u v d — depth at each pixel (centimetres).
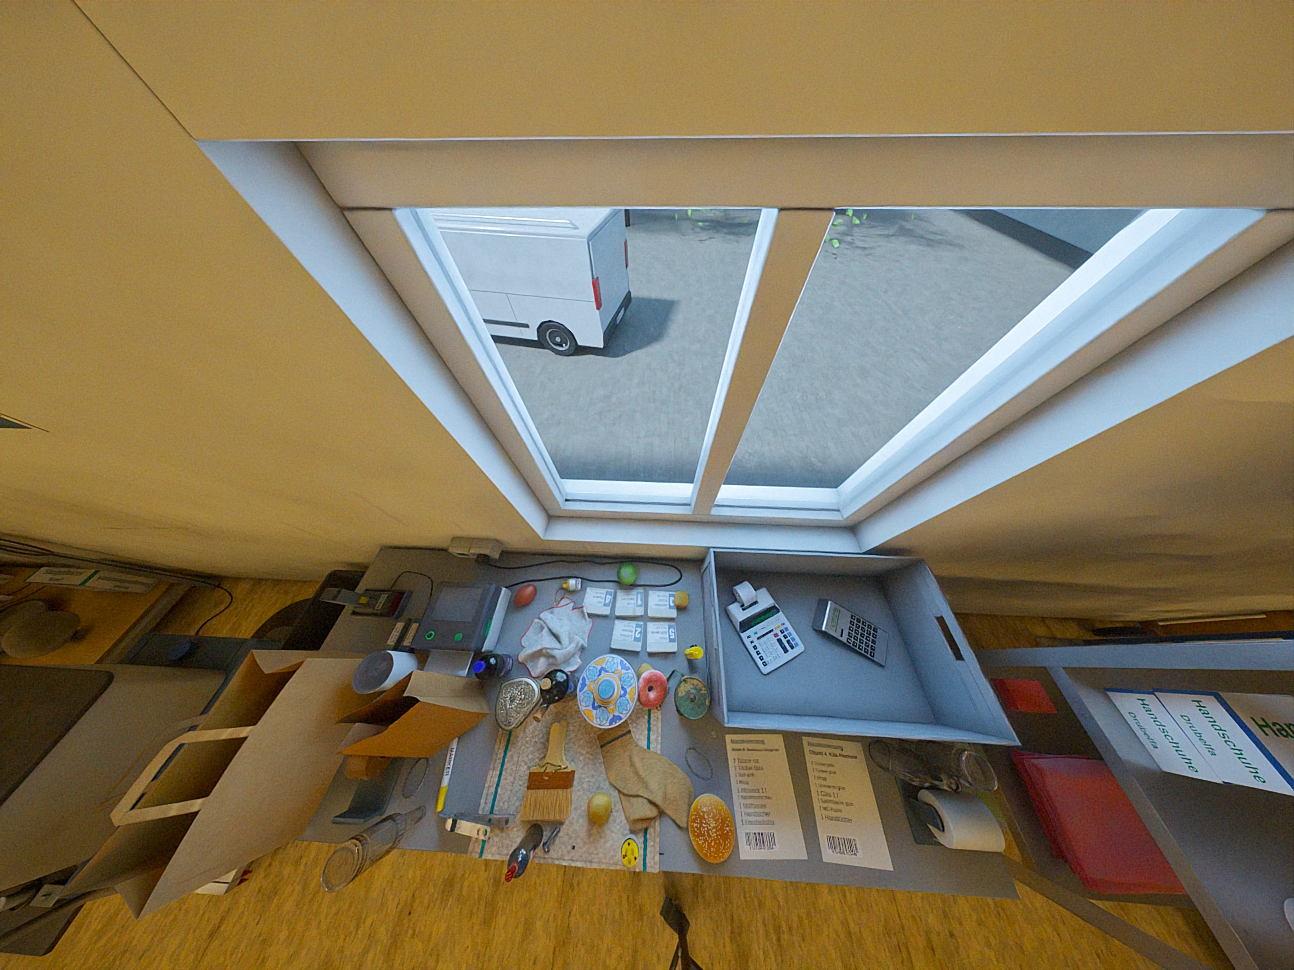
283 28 17.9
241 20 17.7
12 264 30.4
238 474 67.4
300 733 66.4
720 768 74.0
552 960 104.2
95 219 26.7
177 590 165.6
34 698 86.4
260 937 107.5
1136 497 57.5
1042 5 16.2
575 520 99.2
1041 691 78.3
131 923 109.6
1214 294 34.7
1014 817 68.1
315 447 56.5
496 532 92.0
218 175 23.8
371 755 61.8
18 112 21.4
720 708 67.3
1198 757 48.7
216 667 116.4
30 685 88.2
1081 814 65.4
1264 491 53.7
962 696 71.6
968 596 133.8
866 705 80.0
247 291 31.6
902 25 16.9
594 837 67.4
